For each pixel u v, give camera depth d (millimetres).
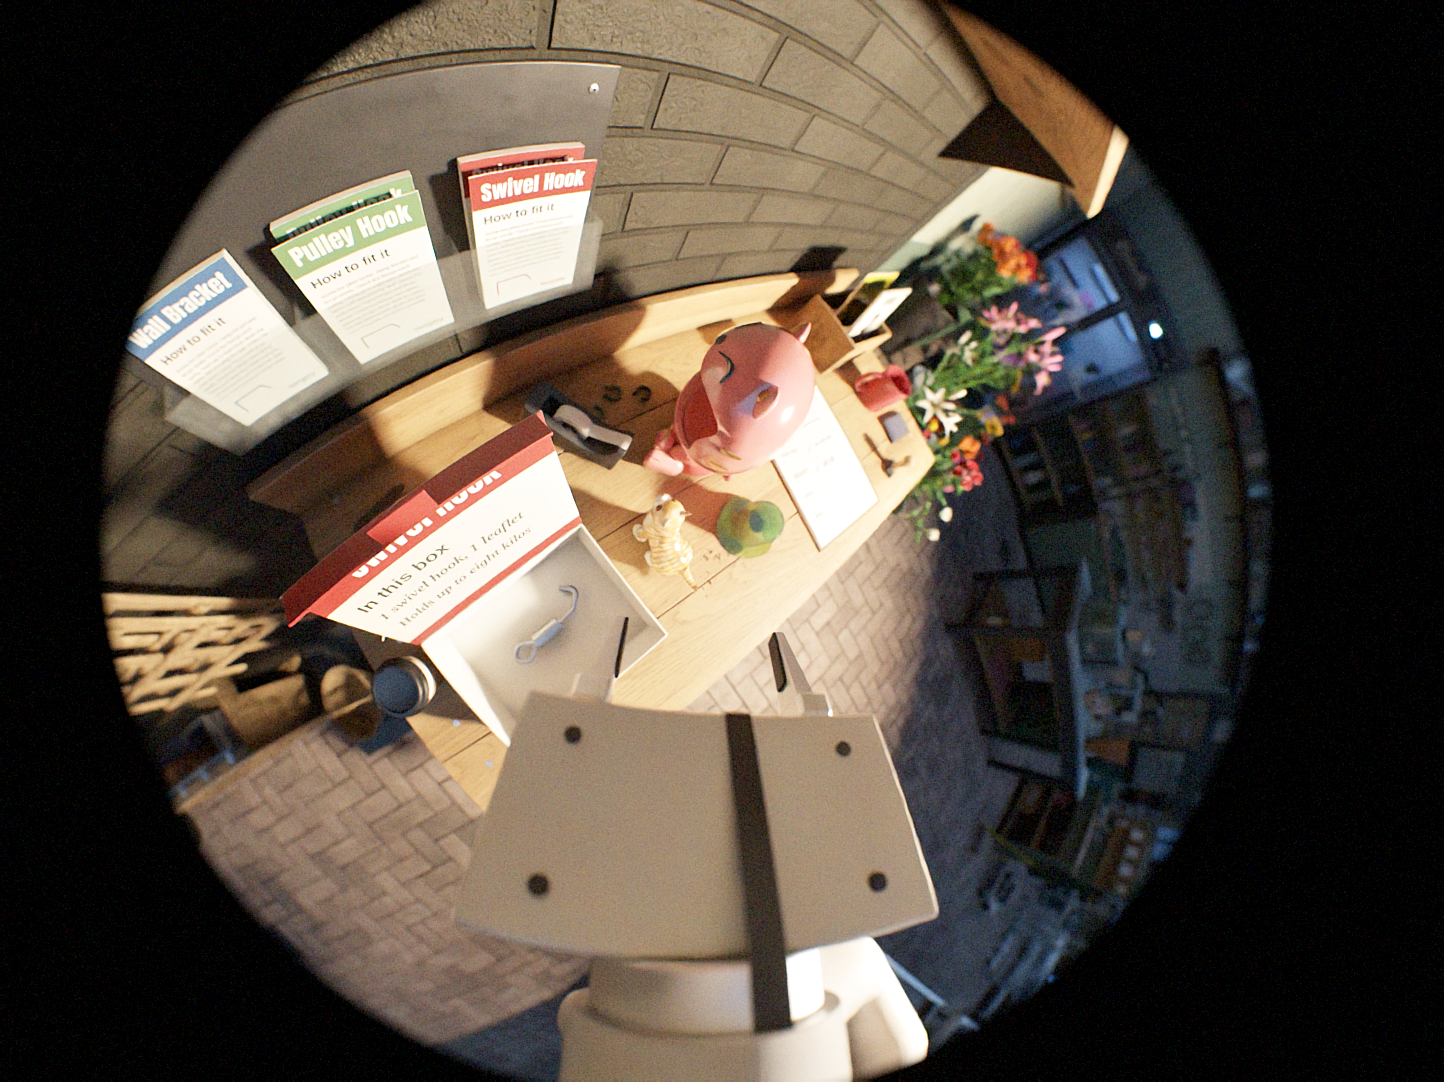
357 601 197
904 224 563
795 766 96
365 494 359
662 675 465
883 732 1717
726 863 69
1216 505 1181
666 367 553
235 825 506
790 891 62
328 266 129
